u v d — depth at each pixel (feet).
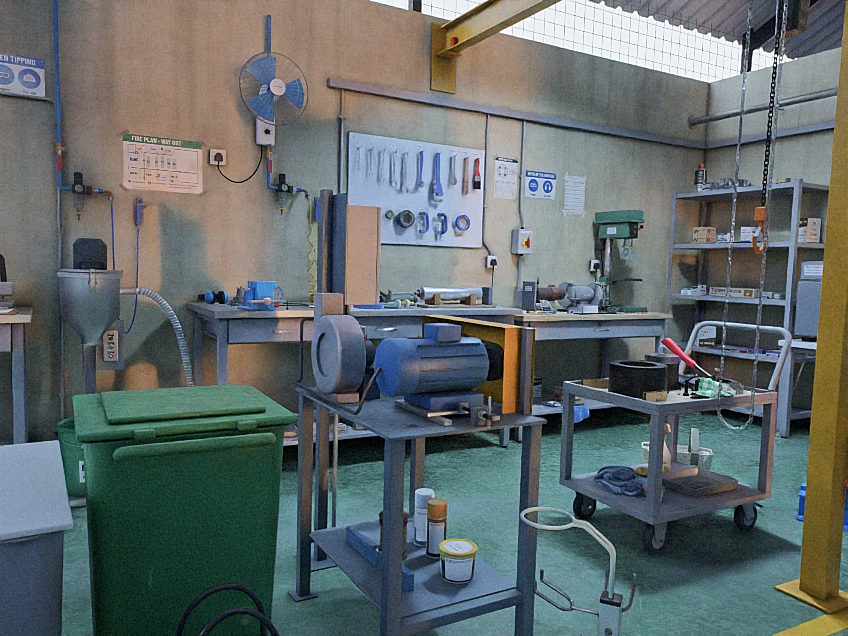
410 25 14.663
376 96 14.408
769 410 9.703
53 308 11.751
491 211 16.139
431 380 6.082
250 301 10.663
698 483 10.080
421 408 6.187
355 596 7.595
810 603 7.739
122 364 11.614
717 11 19.484
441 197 15.343
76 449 10.422
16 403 9.954
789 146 17.483
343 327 6.635
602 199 17.872
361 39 14.131
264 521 5.113
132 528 4.659
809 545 7.915
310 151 13.788
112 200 11.750
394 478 5.491
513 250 16.440
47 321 11.723
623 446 14.506
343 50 13.956
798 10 8.222
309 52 13.604
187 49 12.467
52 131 11.522
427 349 6.094
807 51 22.260
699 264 19.886
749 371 18.544
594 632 6.996
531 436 6.174
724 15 19.607
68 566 8.173
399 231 14.884
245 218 13.249
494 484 11.674
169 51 12.320
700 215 19.831
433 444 14.199
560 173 17.089
